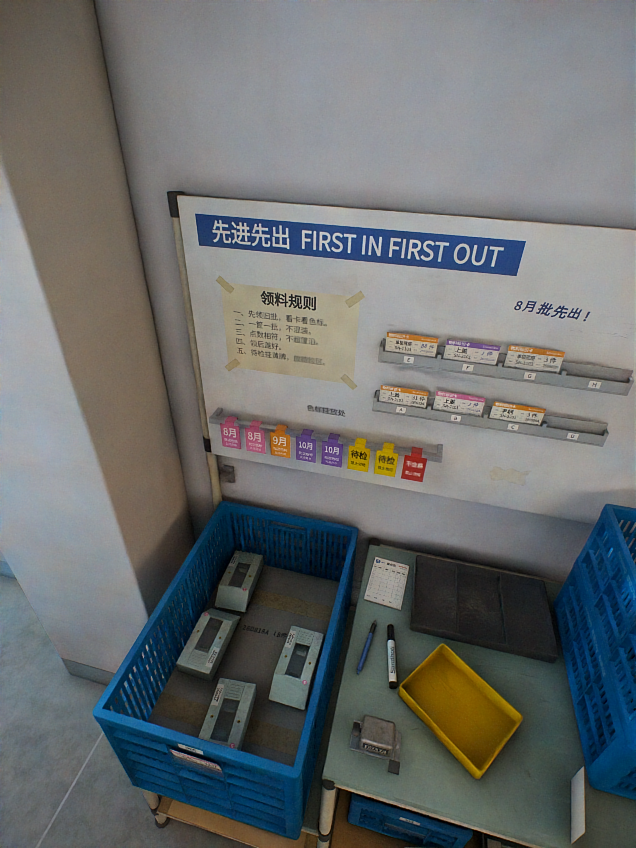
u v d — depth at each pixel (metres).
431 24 0.692
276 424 1.134
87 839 1.317
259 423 1.089
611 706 0.802
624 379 0.845
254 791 0.894
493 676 0.999
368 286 0.890
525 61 0.689
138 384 1.079
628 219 0.766
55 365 0.855
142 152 0.895
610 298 0.800
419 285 0.866
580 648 0.982
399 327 0.921
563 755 0.878
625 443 0.941
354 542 1.245
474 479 1.082
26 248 0.731
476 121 0.743
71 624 1.454
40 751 1.492
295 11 0.722
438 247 0.821
